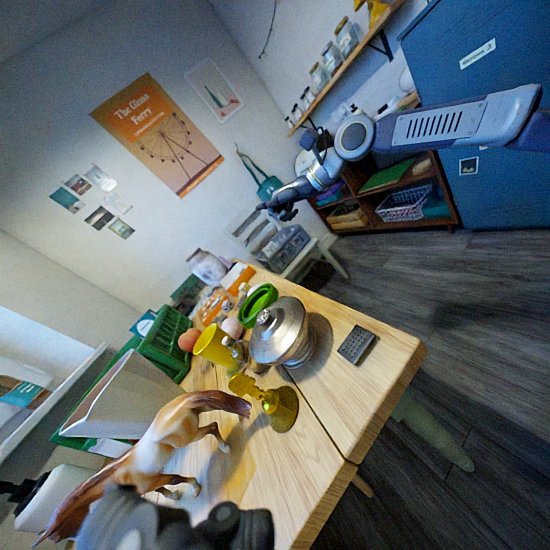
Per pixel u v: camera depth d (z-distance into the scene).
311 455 0.197
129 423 0.297
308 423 0.221
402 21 0.796
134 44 1.147
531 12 0.449
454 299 0.829
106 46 1.099
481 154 0.701
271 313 0.302
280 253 1.229
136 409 0.305
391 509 0.558
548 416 0.491
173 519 0.054
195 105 1.317
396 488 0.579
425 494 0.536
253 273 0.761
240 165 1.494
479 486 0.489
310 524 0.168
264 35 1.204
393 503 0.563
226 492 0.230
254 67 1.427
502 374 0.592
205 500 0.242
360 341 0.236
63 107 1.062
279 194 0.400
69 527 0.193
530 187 0.681
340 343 0.266
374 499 0.594
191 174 1.358
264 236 1.657
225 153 1.437
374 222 1.418
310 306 0.371
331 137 1.366
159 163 1.272
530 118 0.214
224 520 0.074
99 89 1.111
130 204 1.240
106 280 1.245
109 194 1.193
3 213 1.024
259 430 0.258
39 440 0.489
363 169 1.305
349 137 0.299
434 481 0.541
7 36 0.908
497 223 0.841
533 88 0.206
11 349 0.724
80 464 0.507
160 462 0.219
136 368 0.328
